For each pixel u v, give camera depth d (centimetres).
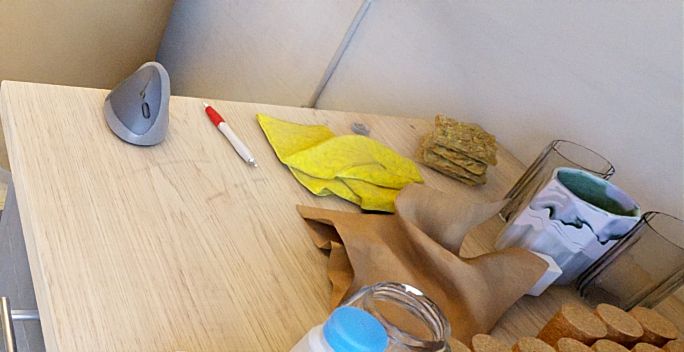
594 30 82.9
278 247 65.9
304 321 58.4
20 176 67.9
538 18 90.0
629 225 64.0
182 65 196.0
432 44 107.2
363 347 42.1
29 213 63.2
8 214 87.9
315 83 135.5
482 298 59.6
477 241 73.3
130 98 74.6
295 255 65.4
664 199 74.5
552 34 88.0
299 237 67.8
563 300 67.9
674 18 74.5
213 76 177.3
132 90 74.9
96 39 170.5
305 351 45.3
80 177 68.8
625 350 56.5
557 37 87.4
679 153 73.4
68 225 62.5
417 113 109.4
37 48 174.4
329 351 43.9
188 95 191.2
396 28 114.9
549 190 67.1
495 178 85.4
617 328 58.5
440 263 62.5
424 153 84.6
